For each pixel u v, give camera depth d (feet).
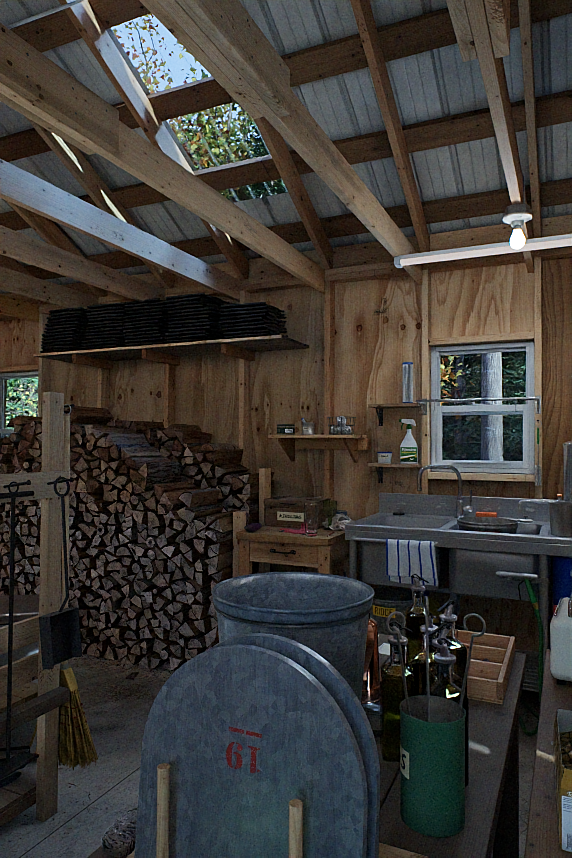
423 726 3.030
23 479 6.566
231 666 2.553
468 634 5.794
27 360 16.815
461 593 9.631
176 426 13.114
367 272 12.438
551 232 11.146
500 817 5.428
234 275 13.950
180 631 11.300
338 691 2.522
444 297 12.059
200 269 12.228
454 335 11.958
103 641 12.073
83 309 14.360
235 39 5.008
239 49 5.069
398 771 3.626
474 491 11.724
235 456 13.238
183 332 13.041
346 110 10.133
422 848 2.922
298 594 4.134
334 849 2.286
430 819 3.005
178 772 2.599
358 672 3.460
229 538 11.410
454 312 11.970
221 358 14.189
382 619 10.135
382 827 3.080
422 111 9.878
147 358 13.538
